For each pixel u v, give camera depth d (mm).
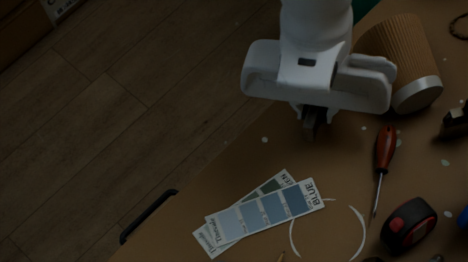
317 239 1052
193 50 2158
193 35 2180
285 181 1095
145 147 2045
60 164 2060
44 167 2063
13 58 2214
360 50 1092
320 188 1083
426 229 1004
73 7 2261
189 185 1115
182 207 1101
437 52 1151
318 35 910
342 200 1071
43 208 2010
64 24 2264
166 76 2133
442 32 1165
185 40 2177
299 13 885
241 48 2138
